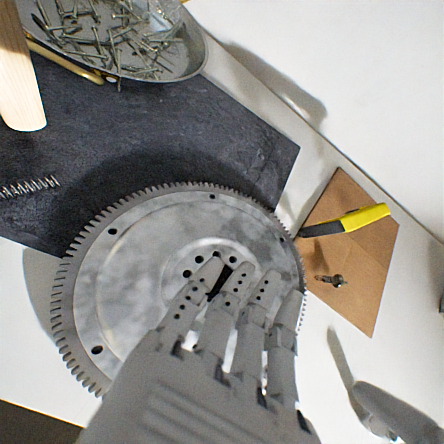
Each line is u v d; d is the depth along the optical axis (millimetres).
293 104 458
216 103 348
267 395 100
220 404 65
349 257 380
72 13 278
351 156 499
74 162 226
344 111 428
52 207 206
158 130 284
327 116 449
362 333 344
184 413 53
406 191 513
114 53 280
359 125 437
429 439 77
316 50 369
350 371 310
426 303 453
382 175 505
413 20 299
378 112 405
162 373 65
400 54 331
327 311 325
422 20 296
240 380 92
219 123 337
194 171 290
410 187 500
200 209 257
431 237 558
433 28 297
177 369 70
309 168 413
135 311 199
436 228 563
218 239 250
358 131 448
